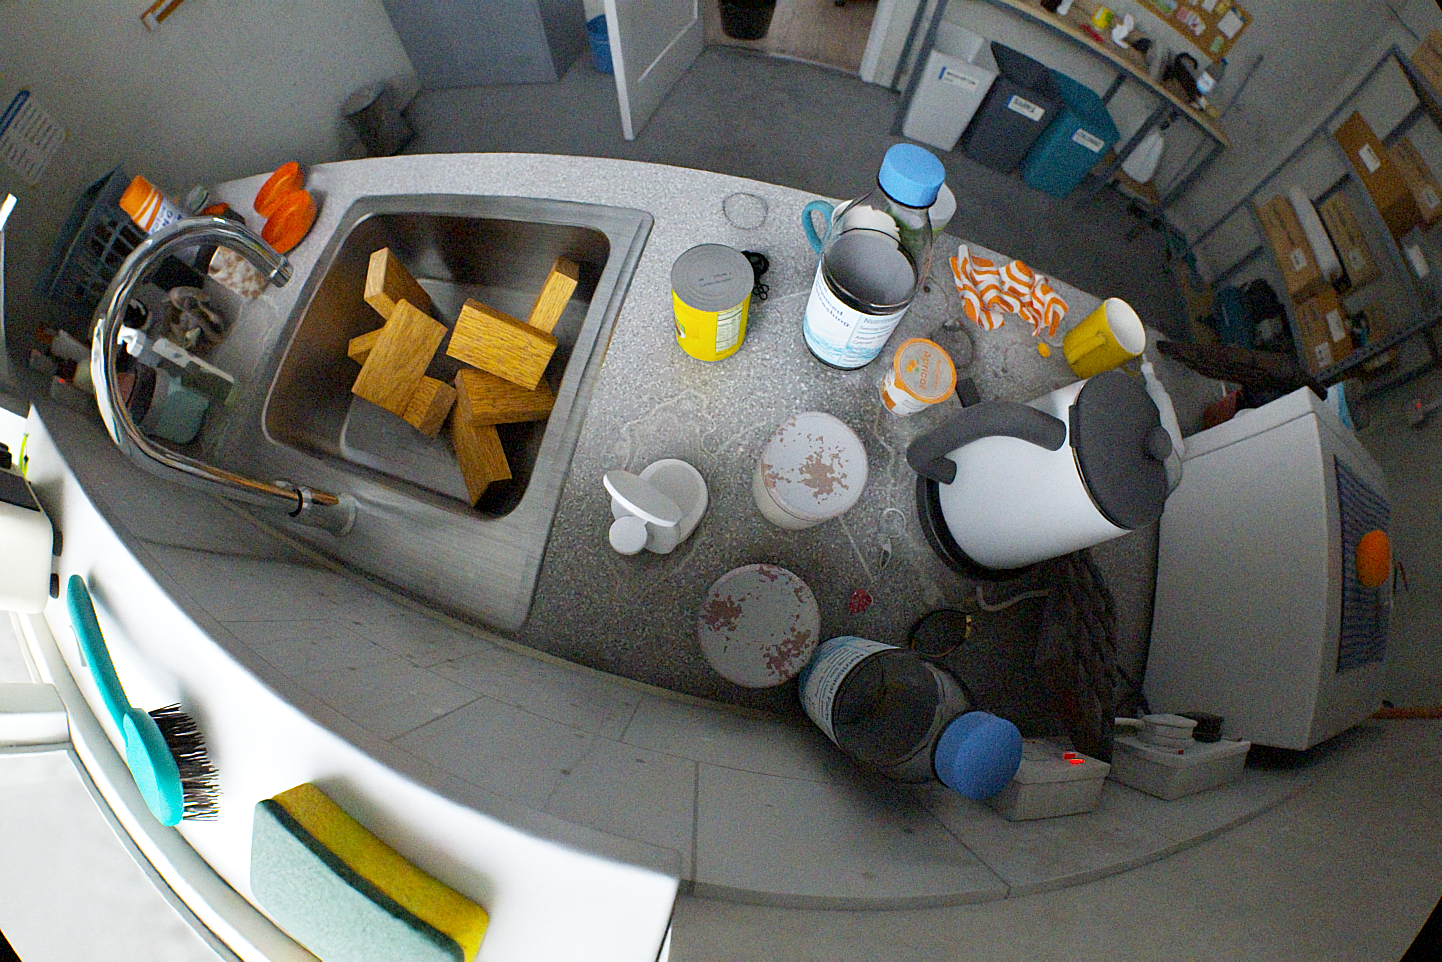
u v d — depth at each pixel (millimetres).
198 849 94
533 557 445
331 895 81
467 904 107
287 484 395
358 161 600
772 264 536
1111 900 105
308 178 599
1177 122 1257
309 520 380
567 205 552
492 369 568
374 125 1549
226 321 517
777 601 371
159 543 204
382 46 1506
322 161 1526
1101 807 205
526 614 431
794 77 1902
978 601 436
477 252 633
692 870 145
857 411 492
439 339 627
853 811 224
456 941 88
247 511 447
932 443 351
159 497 293
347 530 440
